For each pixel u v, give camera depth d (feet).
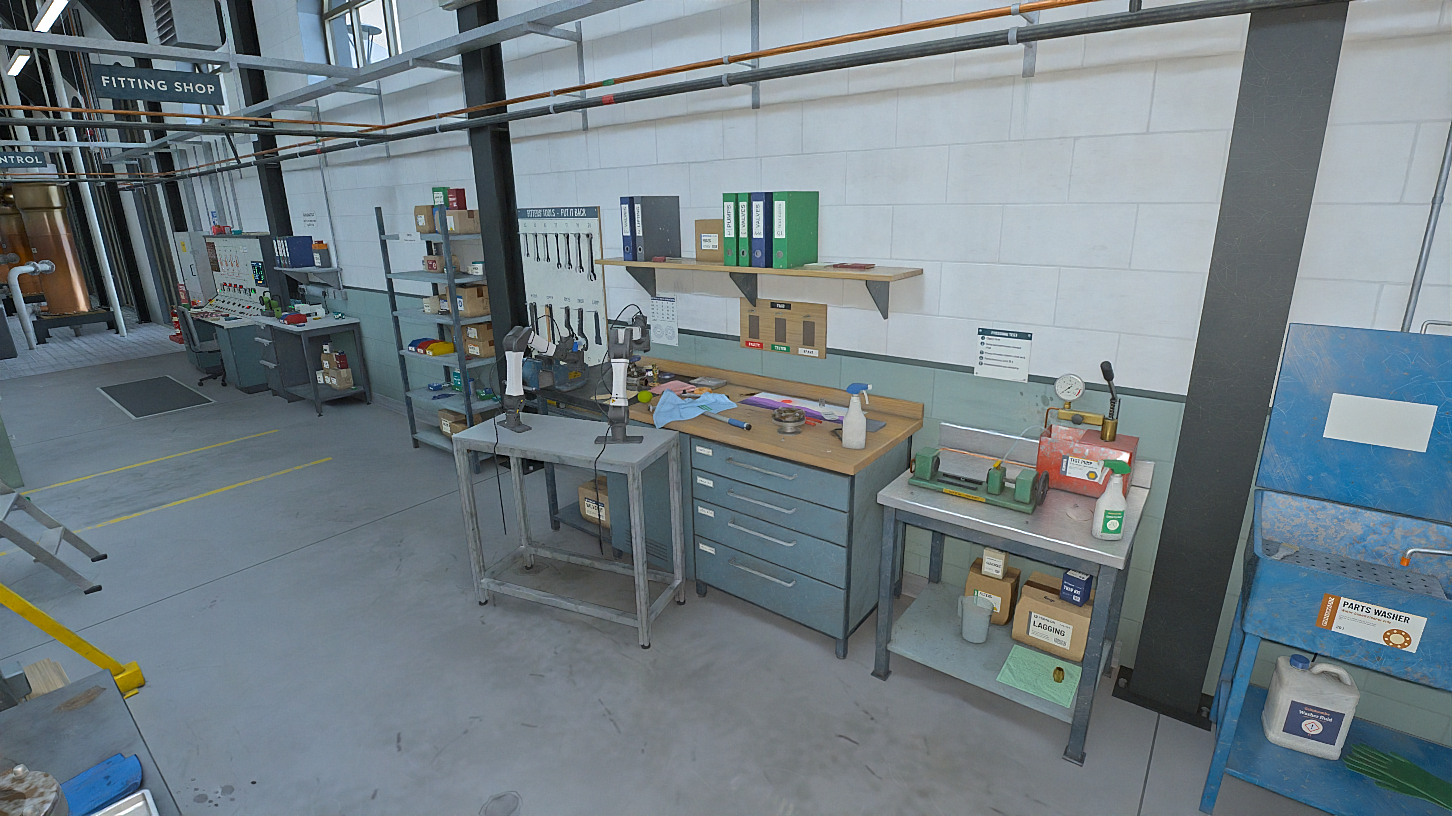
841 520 8.242
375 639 9.455
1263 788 6.671
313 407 20.878
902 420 9.338
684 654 9.053
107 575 11.186
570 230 13.121
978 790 6.816
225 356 22.590
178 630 9.671
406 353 16.119
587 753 7.414
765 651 9.080
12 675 6.218
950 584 9.628
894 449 9.081
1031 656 8.046
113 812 4.307
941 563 9.633
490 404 15.427
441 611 10.110
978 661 7.994
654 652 9.105
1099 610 6.578
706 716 7.934
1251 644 5.841
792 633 9.449
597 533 11.714
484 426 9.838
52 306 33.695
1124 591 8.051
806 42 8.447
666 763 7.263
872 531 8.936
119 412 20.780
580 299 13.431
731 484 9.268
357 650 9.216
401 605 10.275
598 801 6.798
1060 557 6.727
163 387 23.715
